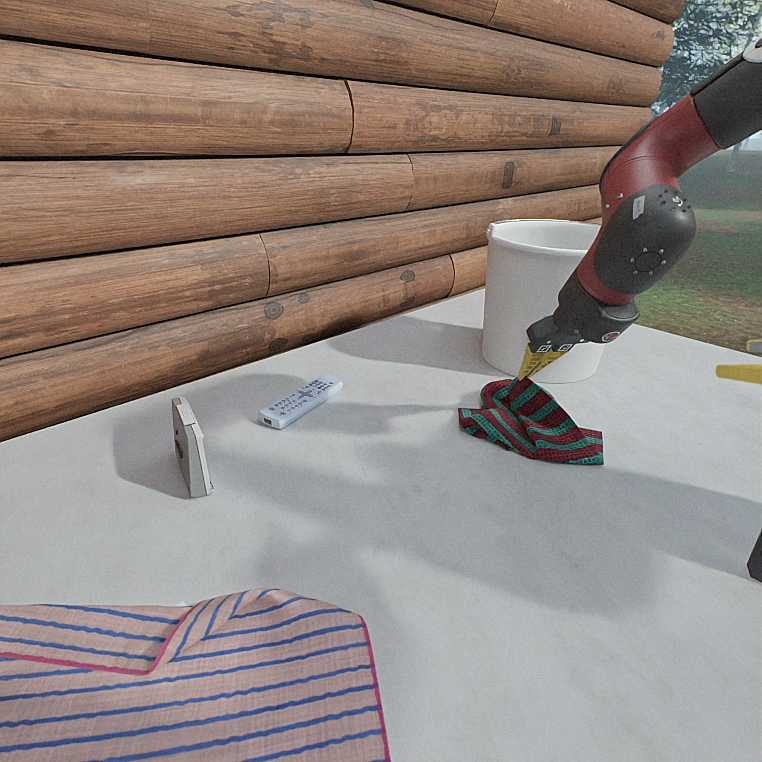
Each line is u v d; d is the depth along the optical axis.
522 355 1.009
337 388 0.950
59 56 0.736
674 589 0.572
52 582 0.560
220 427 0.844
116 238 0.862
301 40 0.972
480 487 0.720
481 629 0.518
